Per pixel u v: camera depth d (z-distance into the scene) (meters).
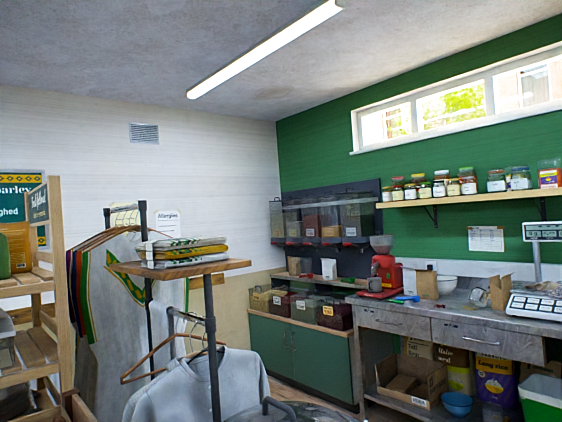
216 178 3.502
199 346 3.297
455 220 2.593
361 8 1.886
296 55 2.383
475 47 2.445
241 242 3.637
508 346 1.810
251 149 3.777
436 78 2.649
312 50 2.328
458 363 2.415
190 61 2.358
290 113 3.729
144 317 1.611
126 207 1.676
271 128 3.959
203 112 3.455
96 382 1.569
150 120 3.134
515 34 2.270
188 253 1.188
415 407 2.314
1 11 1.698
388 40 2.268
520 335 1.769
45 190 1.376
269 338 3.377
